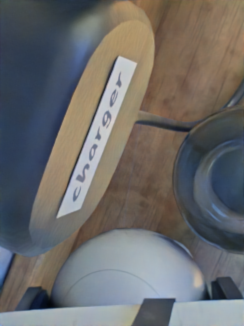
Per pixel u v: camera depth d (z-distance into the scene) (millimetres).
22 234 100
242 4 295
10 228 98
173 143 307
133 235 223
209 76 301
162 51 307
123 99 121
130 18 105
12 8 96
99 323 148
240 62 297
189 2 302
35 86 93
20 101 94
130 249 216
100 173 127
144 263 211
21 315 159
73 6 97
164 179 310
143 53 121
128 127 134
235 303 159
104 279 209
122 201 316
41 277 291
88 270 213
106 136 119
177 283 211
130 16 105
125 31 105
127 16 104
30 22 95
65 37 92
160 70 307
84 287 211
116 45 103
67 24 94
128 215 315
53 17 96
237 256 302
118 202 316
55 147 96
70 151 103
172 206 309
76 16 95
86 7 96
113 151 130
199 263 307
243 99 297
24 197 95
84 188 119
